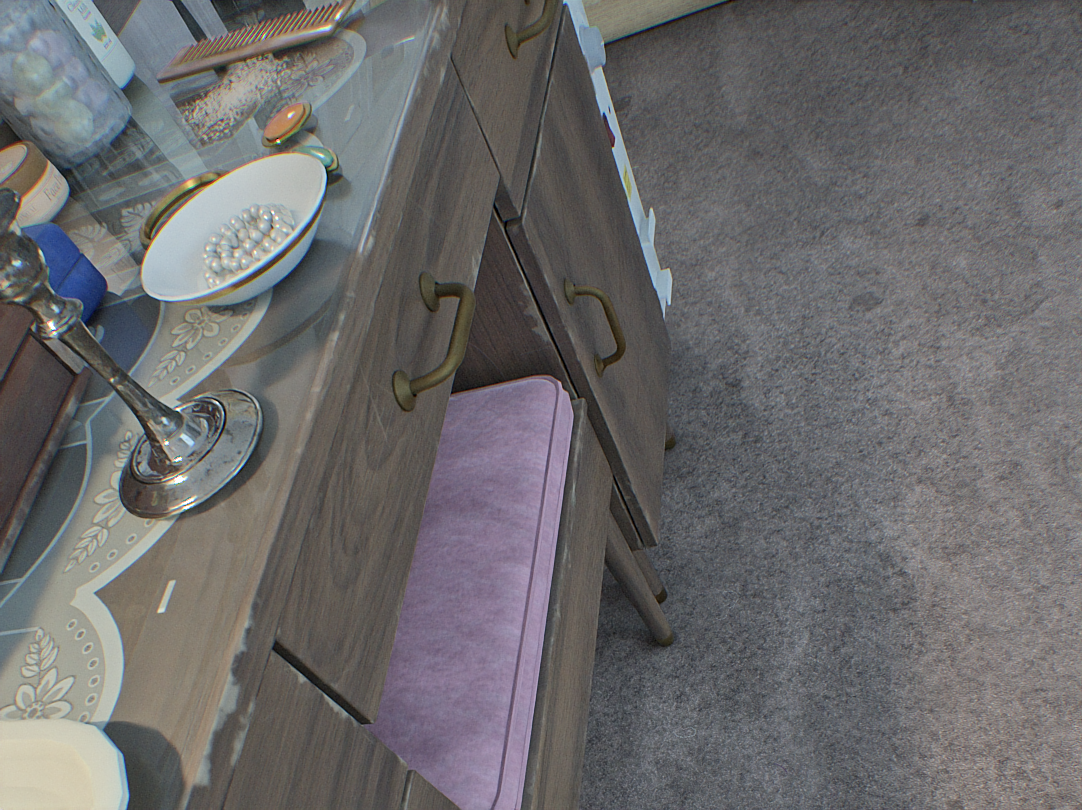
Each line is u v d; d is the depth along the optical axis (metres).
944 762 0.969
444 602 0.705
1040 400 1.148
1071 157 1.333
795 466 1.236
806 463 1.232
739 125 1.670
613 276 0.943
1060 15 1.498
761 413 1.305
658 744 1.102
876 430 1.217
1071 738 0.935
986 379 1.193
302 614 0.400
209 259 0.459
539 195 0.741
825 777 1.008
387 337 0.489
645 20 1.935
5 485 0.423
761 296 1.425
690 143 1.697
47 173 0.597
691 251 1.541
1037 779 0.927
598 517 0.866
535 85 0.752
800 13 1.780
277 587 0.366
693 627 1.167
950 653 1.026
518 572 0.703
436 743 0.640
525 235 0.709
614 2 1.911
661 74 1.853
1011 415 1.152
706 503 1.260
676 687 1.132
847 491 1.185
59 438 0.451
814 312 1.366
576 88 0.866
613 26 1.951
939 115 1.484
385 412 0.481
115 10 0.820
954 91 1.500
